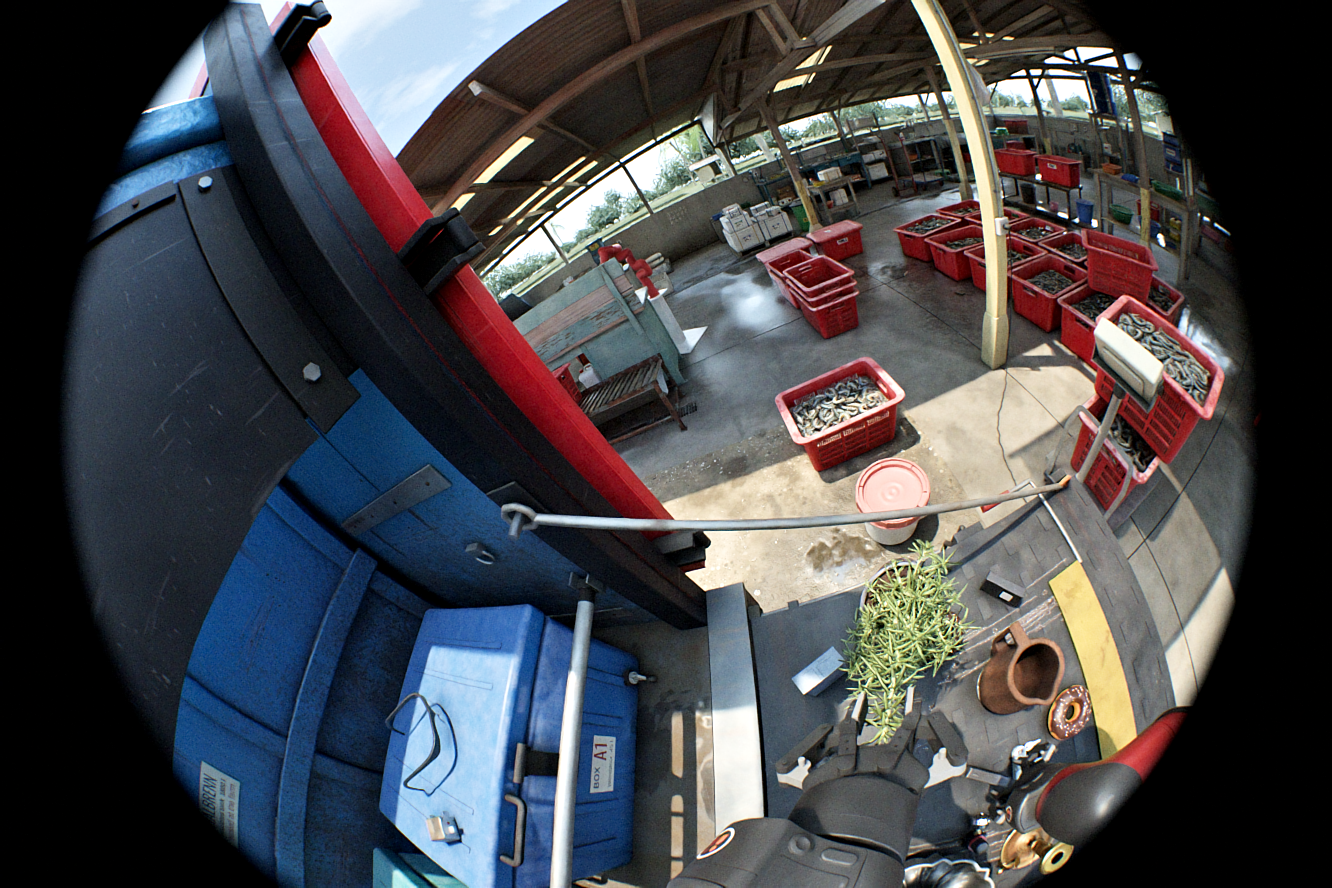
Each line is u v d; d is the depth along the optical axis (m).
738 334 3.245
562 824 0.247
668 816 0.387
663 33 1.218
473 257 0.352
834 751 0.372
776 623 0.650
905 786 0.081
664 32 1.212
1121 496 0.385
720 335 3.414
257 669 0.232
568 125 2.465
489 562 0.596
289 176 0.148
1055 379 1.080
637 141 5.082
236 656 0.198
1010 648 0.273
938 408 1.525
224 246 0.116
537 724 0.399
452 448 0.368
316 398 0.236
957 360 1.637
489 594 0.746
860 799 0.077
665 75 2.313
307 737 0.235
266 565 0.380
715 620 0.727
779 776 0.142
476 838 0.187
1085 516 0.341
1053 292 1.149
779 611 0.696
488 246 4.493
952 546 0.537
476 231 3.581
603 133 3.414
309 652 0.384
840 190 4.230
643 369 2.765
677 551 0.680
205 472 0.100
